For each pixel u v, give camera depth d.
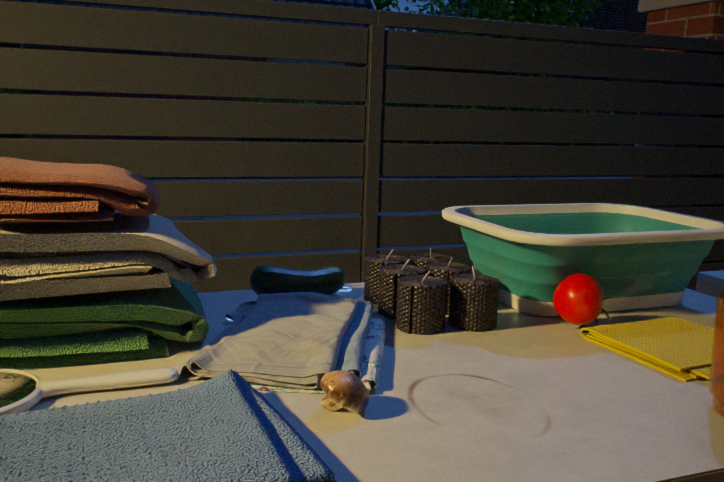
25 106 2.042
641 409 0.643
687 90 2.905
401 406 0.632
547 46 2.628
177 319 0.744
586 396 0.668
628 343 0.790
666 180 2.955
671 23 3.210
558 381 0.704
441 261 0.969
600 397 0.667
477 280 0.866
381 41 2.376
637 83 2.808
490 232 0.909
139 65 2.132
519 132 2.655
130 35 2.107
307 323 0.784
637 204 2.924
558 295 0.867
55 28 2.032
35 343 0.697
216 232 2.312
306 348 0.713
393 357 0.758
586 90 2.727
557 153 2.734
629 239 0.879
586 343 0.825
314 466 0.489
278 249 2.400
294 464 0.490
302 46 2.298
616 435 0.588
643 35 2.758
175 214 2.254
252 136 2.295
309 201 2.407
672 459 0.550
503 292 0.978
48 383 0.630
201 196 2.273
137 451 0.495
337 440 0.564
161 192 2.225
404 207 2.541
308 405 0.628
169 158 2.214
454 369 0.728
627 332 0.833
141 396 0.597
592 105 2.750
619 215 1.169
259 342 0.733
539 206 1.138
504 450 0.556
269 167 2.335
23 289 0.685
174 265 0.768
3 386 0.617
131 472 0.464
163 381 0.659
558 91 2.682
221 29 2.197
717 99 2.972
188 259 0.753
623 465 0.538
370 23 2.352
